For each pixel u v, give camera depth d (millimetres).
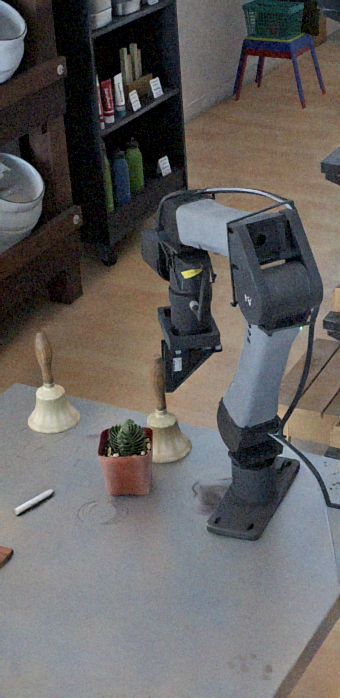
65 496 1720
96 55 4651
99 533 1643
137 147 4494
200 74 5924
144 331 4044
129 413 1901
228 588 1532
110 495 1717
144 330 4050
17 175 3968
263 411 1587
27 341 4028
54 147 3942
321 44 7069
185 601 1515
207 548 1604
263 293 1399
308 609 1490
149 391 3711
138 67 4521
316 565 1562
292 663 1410
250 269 1397
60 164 3996
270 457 1651
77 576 1567
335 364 3376
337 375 3324
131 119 4333
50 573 1574
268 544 1605
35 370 3858
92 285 4366
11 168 3927
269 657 1421
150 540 1625
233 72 6237
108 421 1884
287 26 5809
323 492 1627
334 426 2922
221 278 4360
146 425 1869
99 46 4655
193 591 1531
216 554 1592
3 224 3785
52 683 1399
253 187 5104
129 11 4205
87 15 3929
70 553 1608
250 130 5745
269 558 1580
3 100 3583
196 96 5937
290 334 1470
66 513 1685
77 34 3986
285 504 1679
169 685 1389
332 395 3237
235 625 1472
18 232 3841
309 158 5378
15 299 3903
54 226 3985
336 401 3210
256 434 1612
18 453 1820
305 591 1520
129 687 1389
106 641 1458
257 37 5918
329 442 3230
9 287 3859
